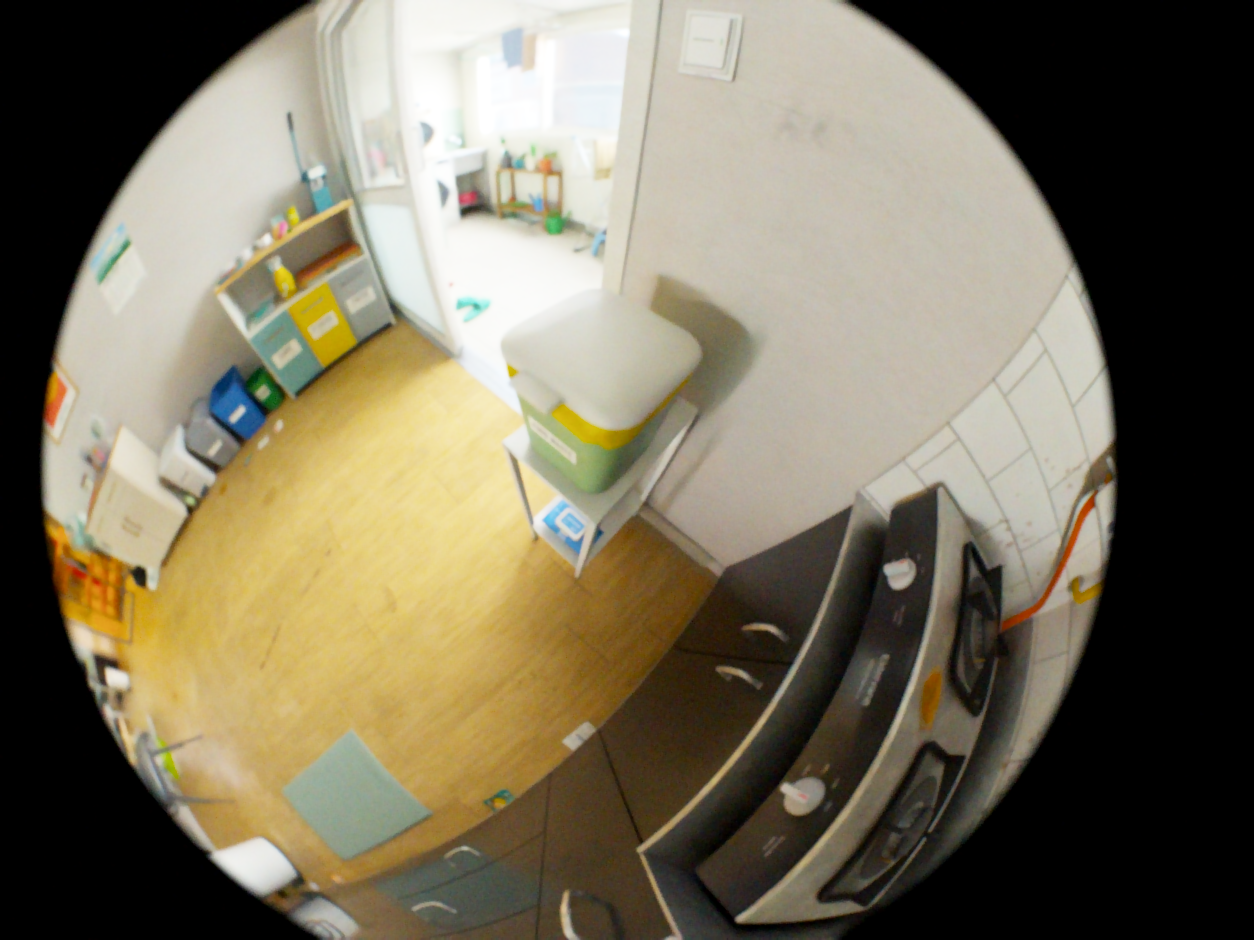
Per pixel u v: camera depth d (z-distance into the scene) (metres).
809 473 0.469
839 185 0.156
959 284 0.109
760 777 0.195
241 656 0.621
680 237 0.361
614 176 0.333
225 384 0.983
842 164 0.133
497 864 0.231
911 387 0.239
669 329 0.335
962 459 0.198
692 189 0.289
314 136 0.505
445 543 0.999
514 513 1.068
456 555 0.982
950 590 0.162
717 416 0.561
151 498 0.510
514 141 1.865
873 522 0.360
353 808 0.425
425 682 0.763
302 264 1.041
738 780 0.198
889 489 0.335
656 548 1.030
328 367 1.398
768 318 0.358
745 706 0.308
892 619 0.210
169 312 0.417
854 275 0.223
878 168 0.103
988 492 0.165
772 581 0.540
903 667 0.150
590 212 2.160
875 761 0.095
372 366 1.409
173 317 0.458
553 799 0.419
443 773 0.604
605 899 0.096
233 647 0.626
